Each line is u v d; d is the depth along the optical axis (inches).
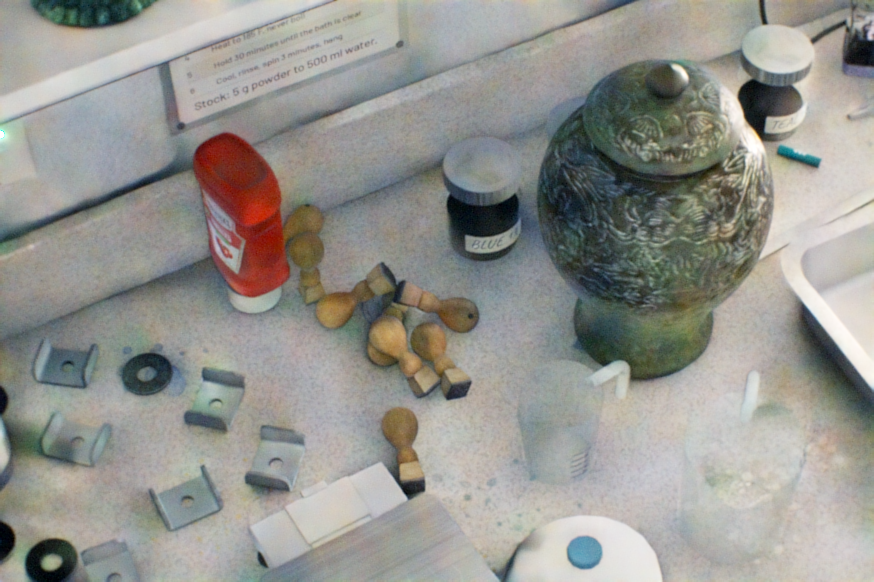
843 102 65.23
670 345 55.90
